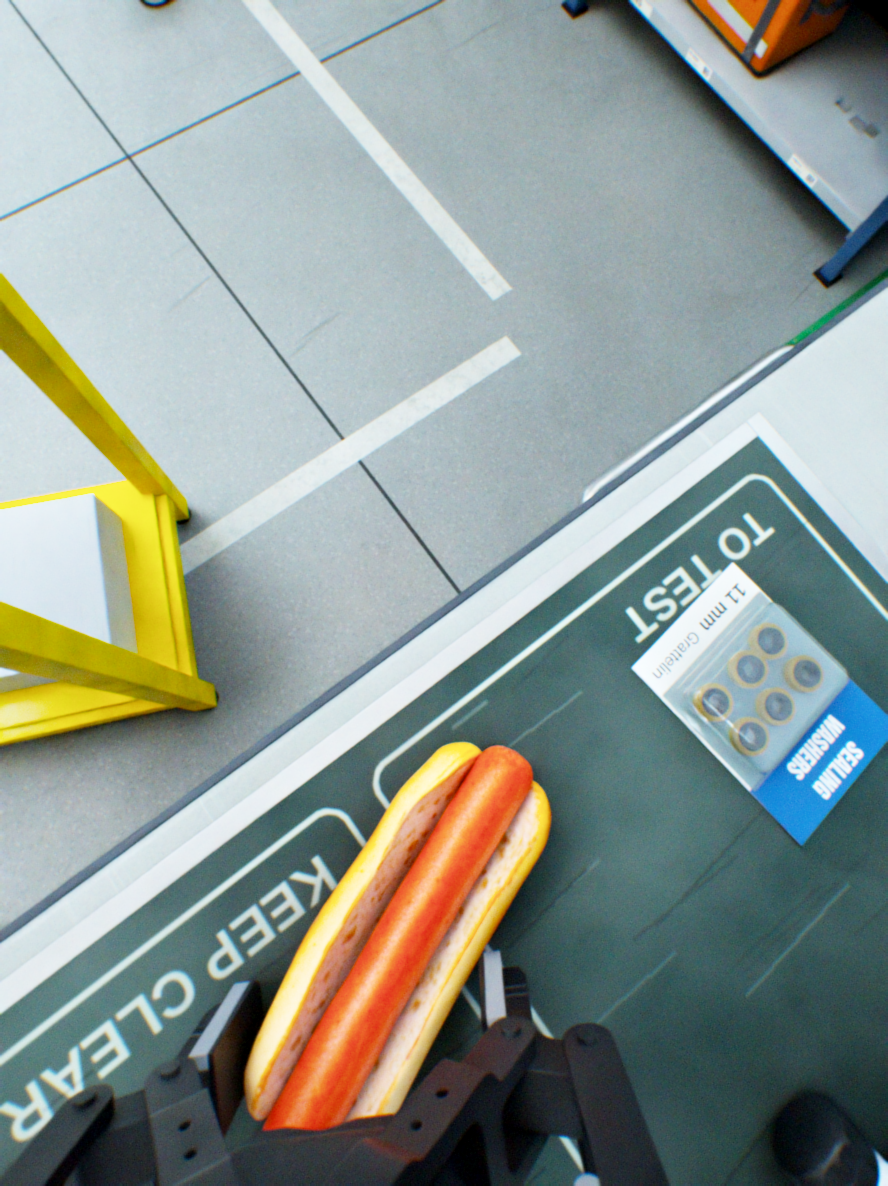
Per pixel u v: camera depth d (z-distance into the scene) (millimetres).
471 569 1194
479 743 237
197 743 1086
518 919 224
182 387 1240
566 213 1406
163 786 1066
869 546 268
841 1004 225
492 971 190
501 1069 147
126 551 1004
